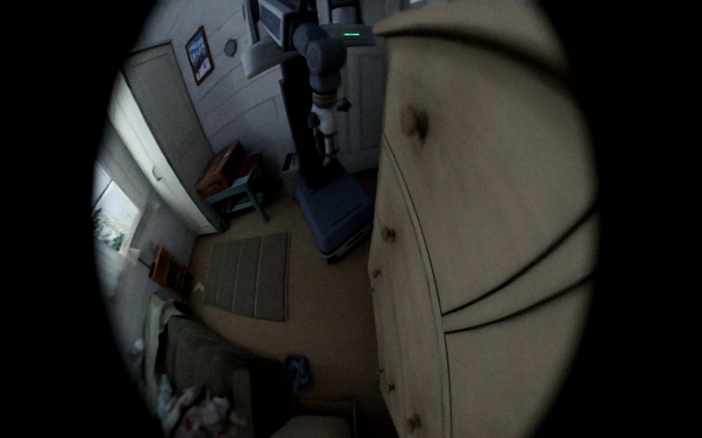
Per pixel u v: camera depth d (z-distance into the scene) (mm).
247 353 494
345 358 707
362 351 724
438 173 133
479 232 77
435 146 130
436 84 98
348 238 928
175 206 733
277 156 1357
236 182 921
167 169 447
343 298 914
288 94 566
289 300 912
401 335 277
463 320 87
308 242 1143
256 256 1087
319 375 646
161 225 583
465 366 66
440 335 123
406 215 245
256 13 158
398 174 264
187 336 265
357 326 812
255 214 1340
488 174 62
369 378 624
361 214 939
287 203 1370
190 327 355
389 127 273
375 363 674
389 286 395
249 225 1274
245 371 380
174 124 414
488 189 64
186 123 564
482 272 71
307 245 1130
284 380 604
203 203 938
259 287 944
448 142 106
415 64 121
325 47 164
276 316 839
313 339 776
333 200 986
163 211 624
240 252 1110
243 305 858
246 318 812
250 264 1048
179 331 254
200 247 1158
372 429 412
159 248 463
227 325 749
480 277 73
